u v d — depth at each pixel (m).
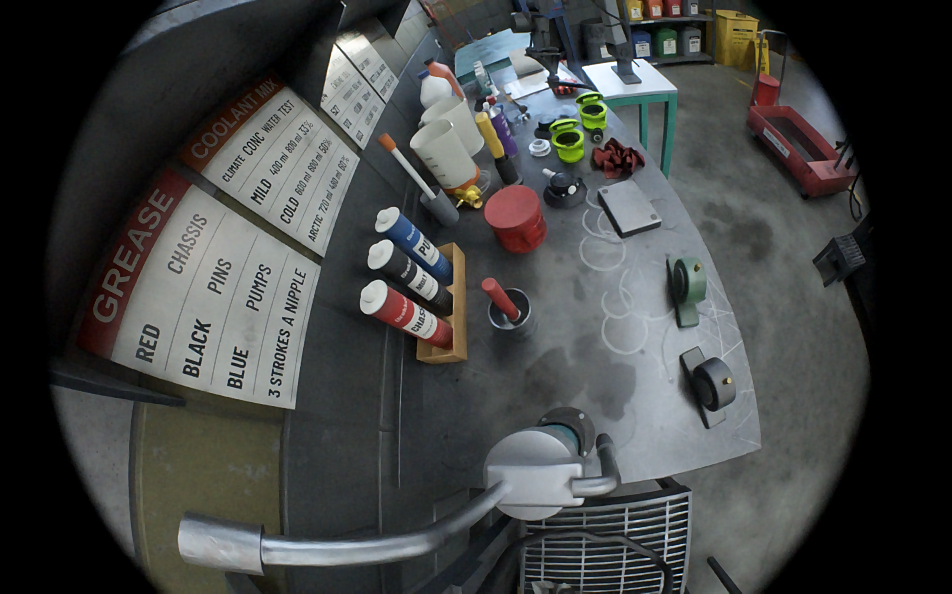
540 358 0.472
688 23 1.225
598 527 0.422
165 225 0.176
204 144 0.216
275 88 0.323
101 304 0.101
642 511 0.375
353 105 0.545
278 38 0.201
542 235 0.549
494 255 0.614
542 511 0.137
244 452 0.224
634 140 0.547
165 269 0.177
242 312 0.270
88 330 0.084
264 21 0.125
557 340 0.470
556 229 0.562
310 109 0.415
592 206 0.539
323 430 0.346
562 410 0.410
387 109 0.715
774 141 0.763
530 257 0.566
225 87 0.192
